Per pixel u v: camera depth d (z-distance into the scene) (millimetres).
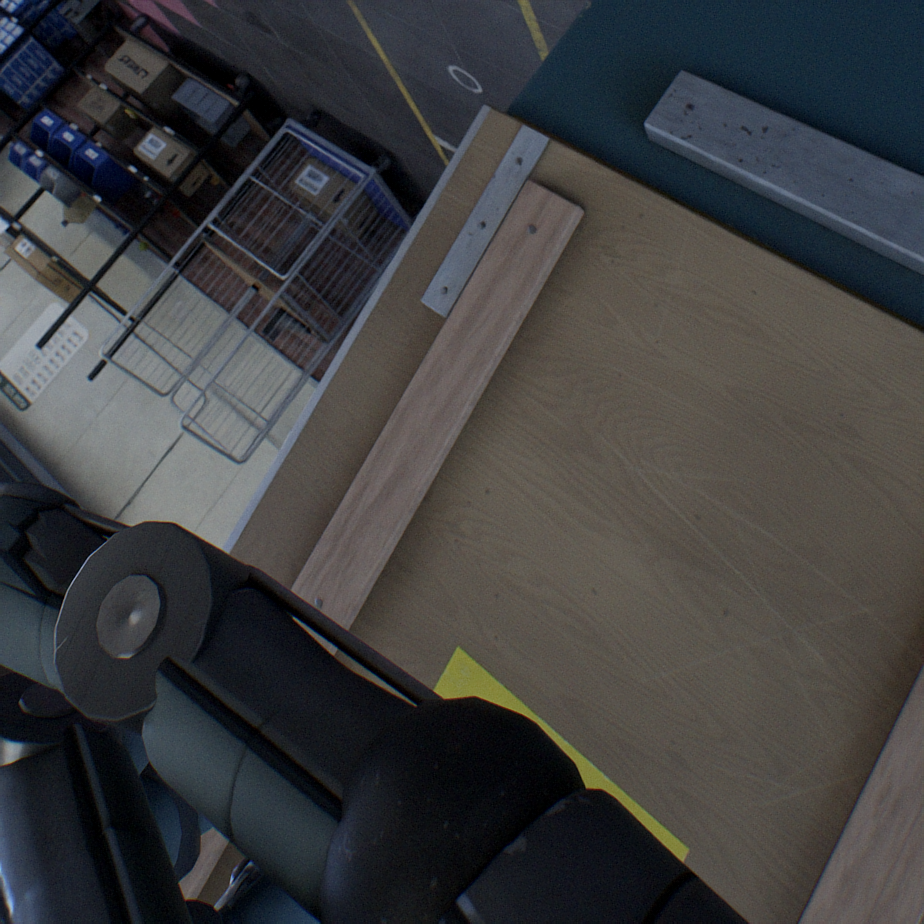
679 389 950
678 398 947
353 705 113
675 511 914
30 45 7744
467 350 1022
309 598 993
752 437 912
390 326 1082
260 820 107
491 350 1012
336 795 105
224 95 6860
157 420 6623
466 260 1073
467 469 998
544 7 3354
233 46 6519
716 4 1158
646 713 867
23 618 131
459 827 98
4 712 139
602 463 952
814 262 977
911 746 777
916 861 752
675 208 1012
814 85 1074
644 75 1135
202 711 114
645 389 961
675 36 1151
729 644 862
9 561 136
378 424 1049
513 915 91
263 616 124
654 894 93
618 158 1090
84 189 6688
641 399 959
